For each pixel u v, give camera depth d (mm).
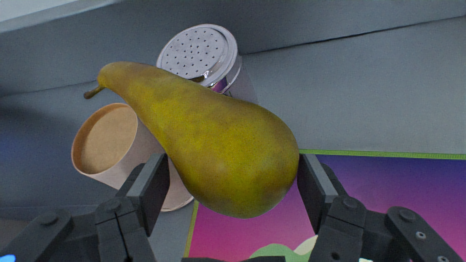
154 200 111
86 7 242
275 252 196
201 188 111
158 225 234
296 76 265
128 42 280
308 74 262
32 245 74
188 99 120
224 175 105
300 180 134
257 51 291
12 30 266
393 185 195
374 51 253
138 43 281
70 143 309
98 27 261
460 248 168
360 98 235
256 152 106
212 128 110
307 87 255
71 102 342
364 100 234
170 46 191
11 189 302
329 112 238
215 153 106
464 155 191
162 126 121
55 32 268
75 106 336
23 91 373
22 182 302
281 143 114
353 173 206
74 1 253
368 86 239
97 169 176
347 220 87
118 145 179
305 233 196
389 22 251
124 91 134
